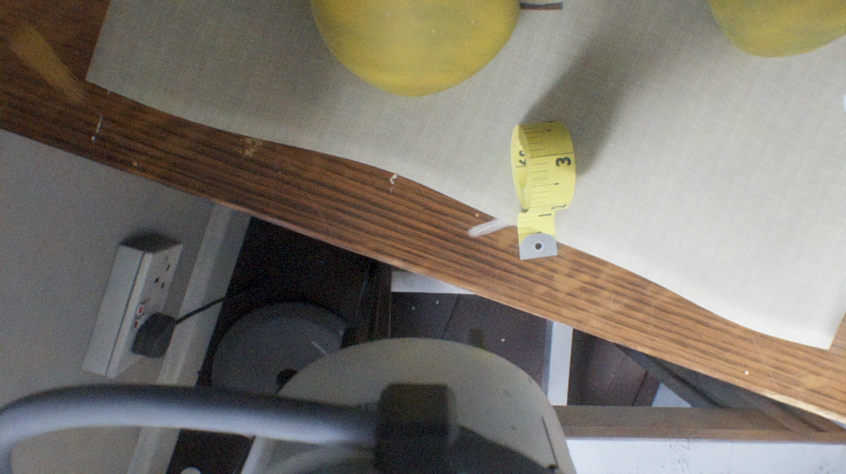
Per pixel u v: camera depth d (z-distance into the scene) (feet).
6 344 1.393
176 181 0.846
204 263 2.728
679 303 0.929
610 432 1.144
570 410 1.257
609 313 0.923
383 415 0.247
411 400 0.261
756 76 0.879
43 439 1.781
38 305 1.471
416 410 0.250
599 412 1.254
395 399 0.262
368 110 0.844
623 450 1.122
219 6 0.809
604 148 0.877
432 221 0.881
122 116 0.827
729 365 0.951
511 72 0.851
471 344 0.507
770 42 0.780
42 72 0.811
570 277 0.909
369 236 0.878
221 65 0.821
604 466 1.124
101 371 1.865
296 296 3.337
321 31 0.732
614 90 0.866
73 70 0.814
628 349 2.030
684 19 0.858
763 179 0.902
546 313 0.917
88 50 0.811
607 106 0.869
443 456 0.237
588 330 0.927
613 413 1.252
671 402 3.601
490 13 0.654
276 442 0.346
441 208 0.879
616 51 0.858
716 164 0.894
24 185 1.243
